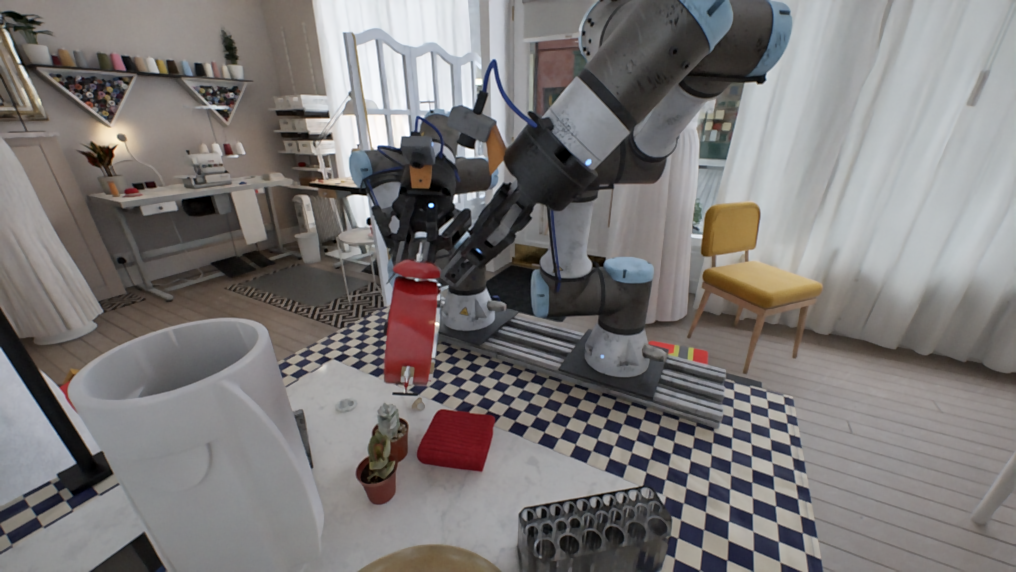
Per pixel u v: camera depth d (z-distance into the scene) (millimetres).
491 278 3218
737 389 744
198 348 376
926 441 1568
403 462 585
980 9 1595
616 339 710
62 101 2570
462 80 2829
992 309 1885
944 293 1968
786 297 1843
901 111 1798
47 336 2248
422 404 706
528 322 938
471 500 526
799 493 534
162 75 2923
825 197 2046
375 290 2985
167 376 364
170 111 3088
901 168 1919
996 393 1842
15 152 2349
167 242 3243
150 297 2885
